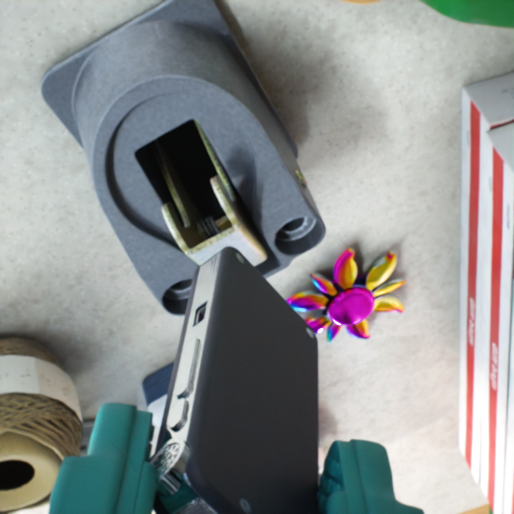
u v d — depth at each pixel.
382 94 0.448
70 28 0.385
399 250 0.522
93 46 0.385
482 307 0.520
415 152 0.477
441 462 0.681
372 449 0.197
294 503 0.199
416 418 0.636
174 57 0.368
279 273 0.510
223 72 0.373
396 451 0.657
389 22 0.422
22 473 0.506
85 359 0.517
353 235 0.505
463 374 0.605
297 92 0.434
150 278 0.384
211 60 0.375
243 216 0.376
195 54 0.373
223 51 0.391
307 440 0.222
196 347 0.215
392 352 0.581
